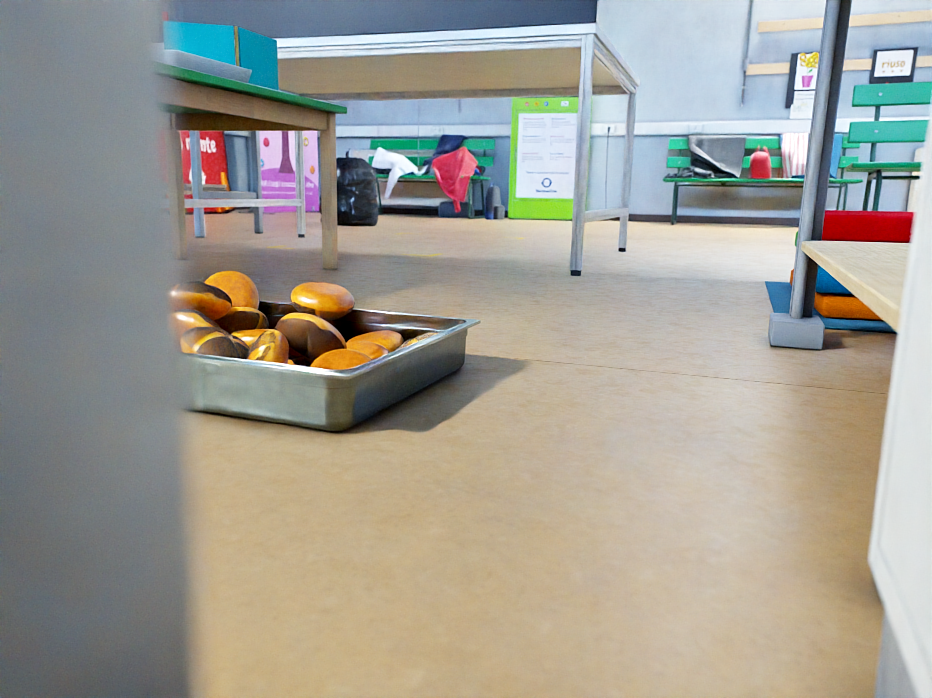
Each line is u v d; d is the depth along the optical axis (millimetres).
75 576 77
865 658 480
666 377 1195
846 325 1689
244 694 431
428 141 8376
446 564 582
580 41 2509
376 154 8242
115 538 81
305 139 8737
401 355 960
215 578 556
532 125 7877
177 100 1902
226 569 569
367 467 781
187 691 95
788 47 7350
